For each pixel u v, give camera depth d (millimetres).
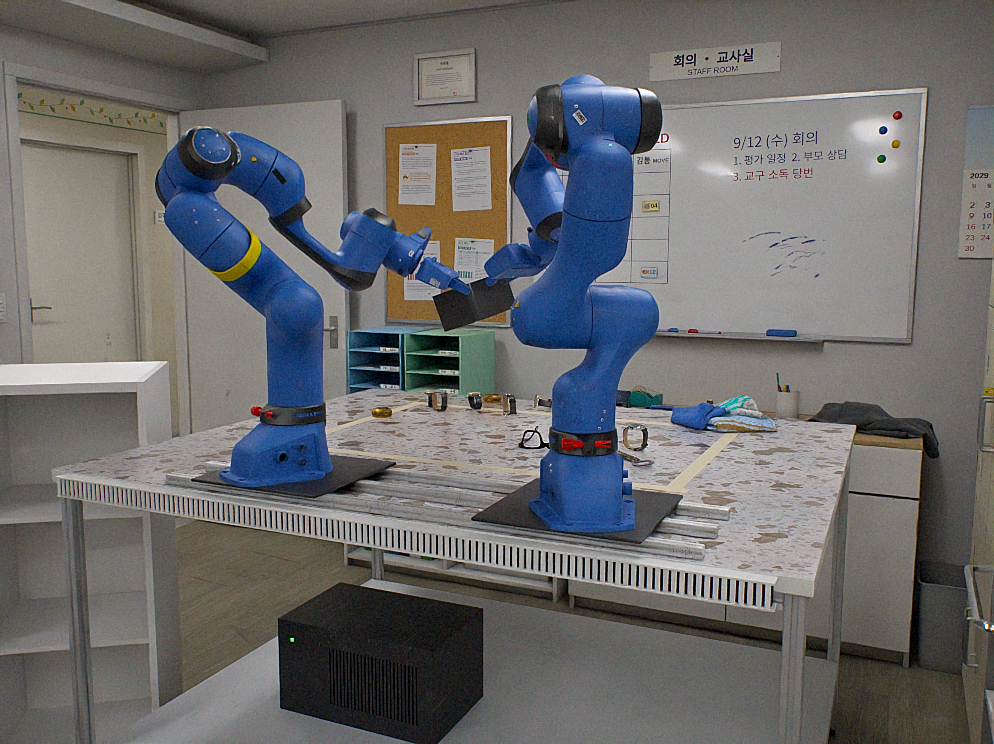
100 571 2622
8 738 2456
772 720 2200
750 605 1305
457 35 3855
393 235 1943
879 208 3227
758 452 2122
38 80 3614
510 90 3782
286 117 4092
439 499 1684
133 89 4049
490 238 3886
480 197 3883
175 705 2263
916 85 3143
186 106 4349
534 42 3713
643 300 1503
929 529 3290
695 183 3491
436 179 3963
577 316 1472
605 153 1360
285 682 2232
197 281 4400
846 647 3080
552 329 1477
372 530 1568
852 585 3000
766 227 3398
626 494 1501
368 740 2104
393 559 3845
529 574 3616
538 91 1413
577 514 1443
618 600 3362
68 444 2559
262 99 4322
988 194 3080
